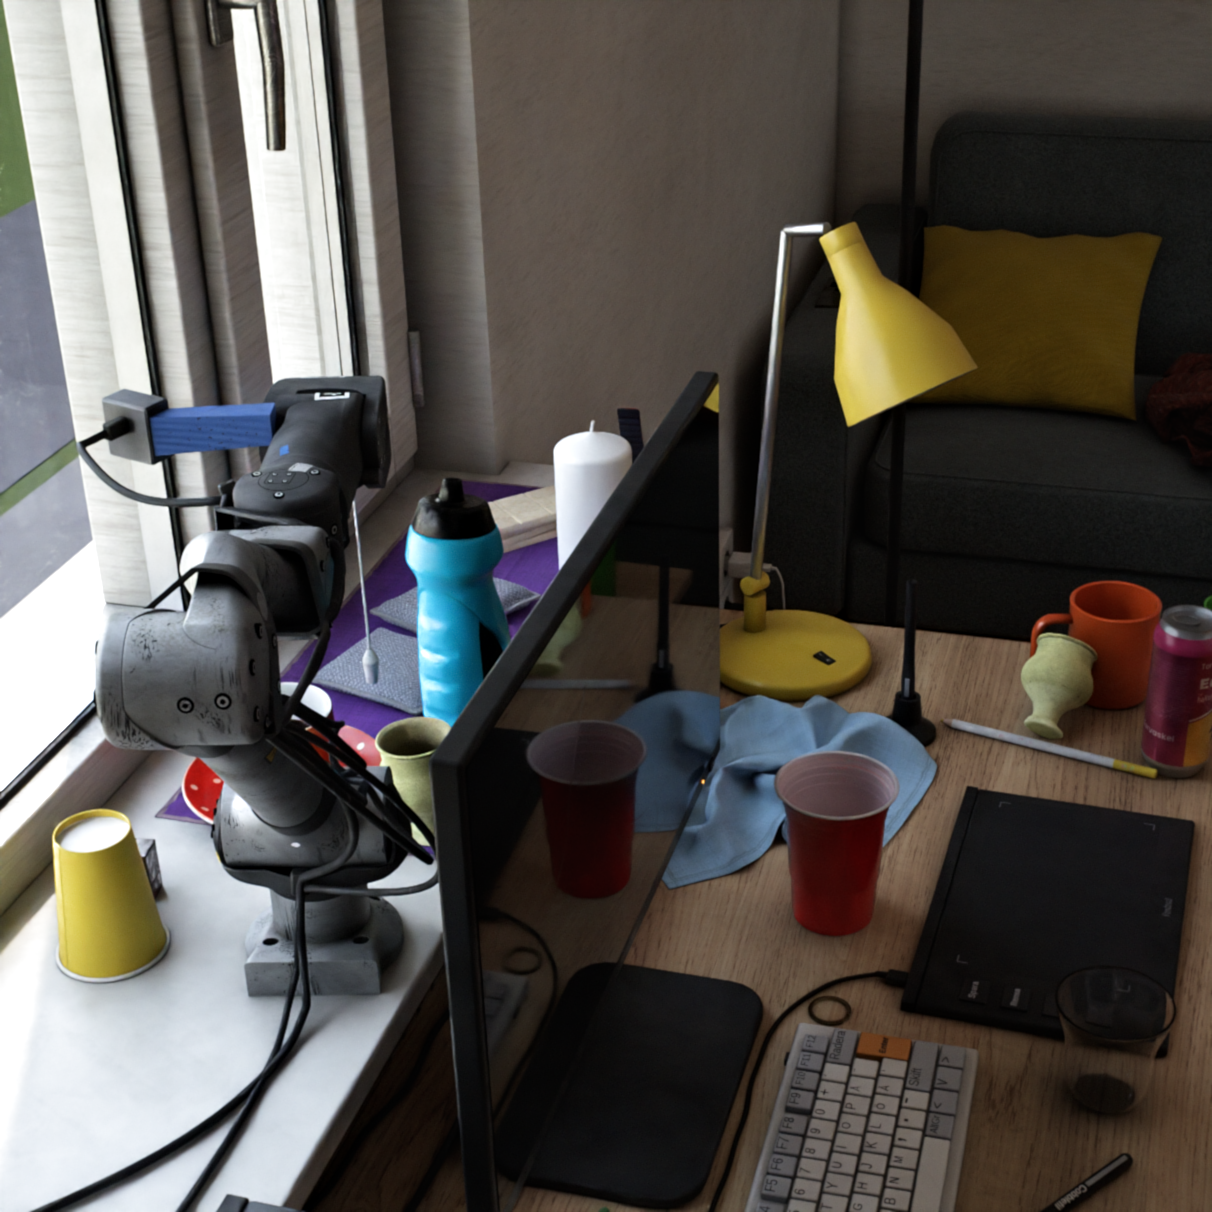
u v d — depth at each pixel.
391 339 1.893
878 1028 1.426
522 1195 1.290
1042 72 3.580
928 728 1.770
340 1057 1.233
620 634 1.218
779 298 1.741
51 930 1.360
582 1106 1.346
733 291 3.011
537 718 1.067
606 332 2.362
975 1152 1.312
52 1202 1.121
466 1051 1.040
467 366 1.978
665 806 1.388
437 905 1.372
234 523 1.217
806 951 1.508
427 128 1.873
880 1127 1.307
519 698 1.032
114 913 1.293
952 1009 1.428
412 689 1.592
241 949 1.334
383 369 1.892
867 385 1.631
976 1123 1.336
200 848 1.443
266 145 1.519
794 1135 1.307
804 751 1.752
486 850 1.005
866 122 3.713
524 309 2.056
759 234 3.151
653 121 2.465
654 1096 1.352
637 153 2.410
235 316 1.574
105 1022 1.270
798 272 3.506
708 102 2.730
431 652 1.456
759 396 3.288
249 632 0.936
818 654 1.869
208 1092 1.208
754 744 1.767
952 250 3.361
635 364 2.505
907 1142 1.294
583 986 1.222
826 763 1.536
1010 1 3.539
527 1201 1.285
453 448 2.026
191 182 1.526
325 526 1.215
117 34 1.441
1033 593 3.071
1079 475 3.000
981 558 3.076
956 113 3.611
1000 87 3.613
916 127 2.466
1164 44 3.498
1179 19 3.472
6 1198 1.133
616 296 2.387
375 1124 1.350
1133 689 1.798
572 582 1.122
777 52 3.136
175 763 1.548
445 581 1.420
